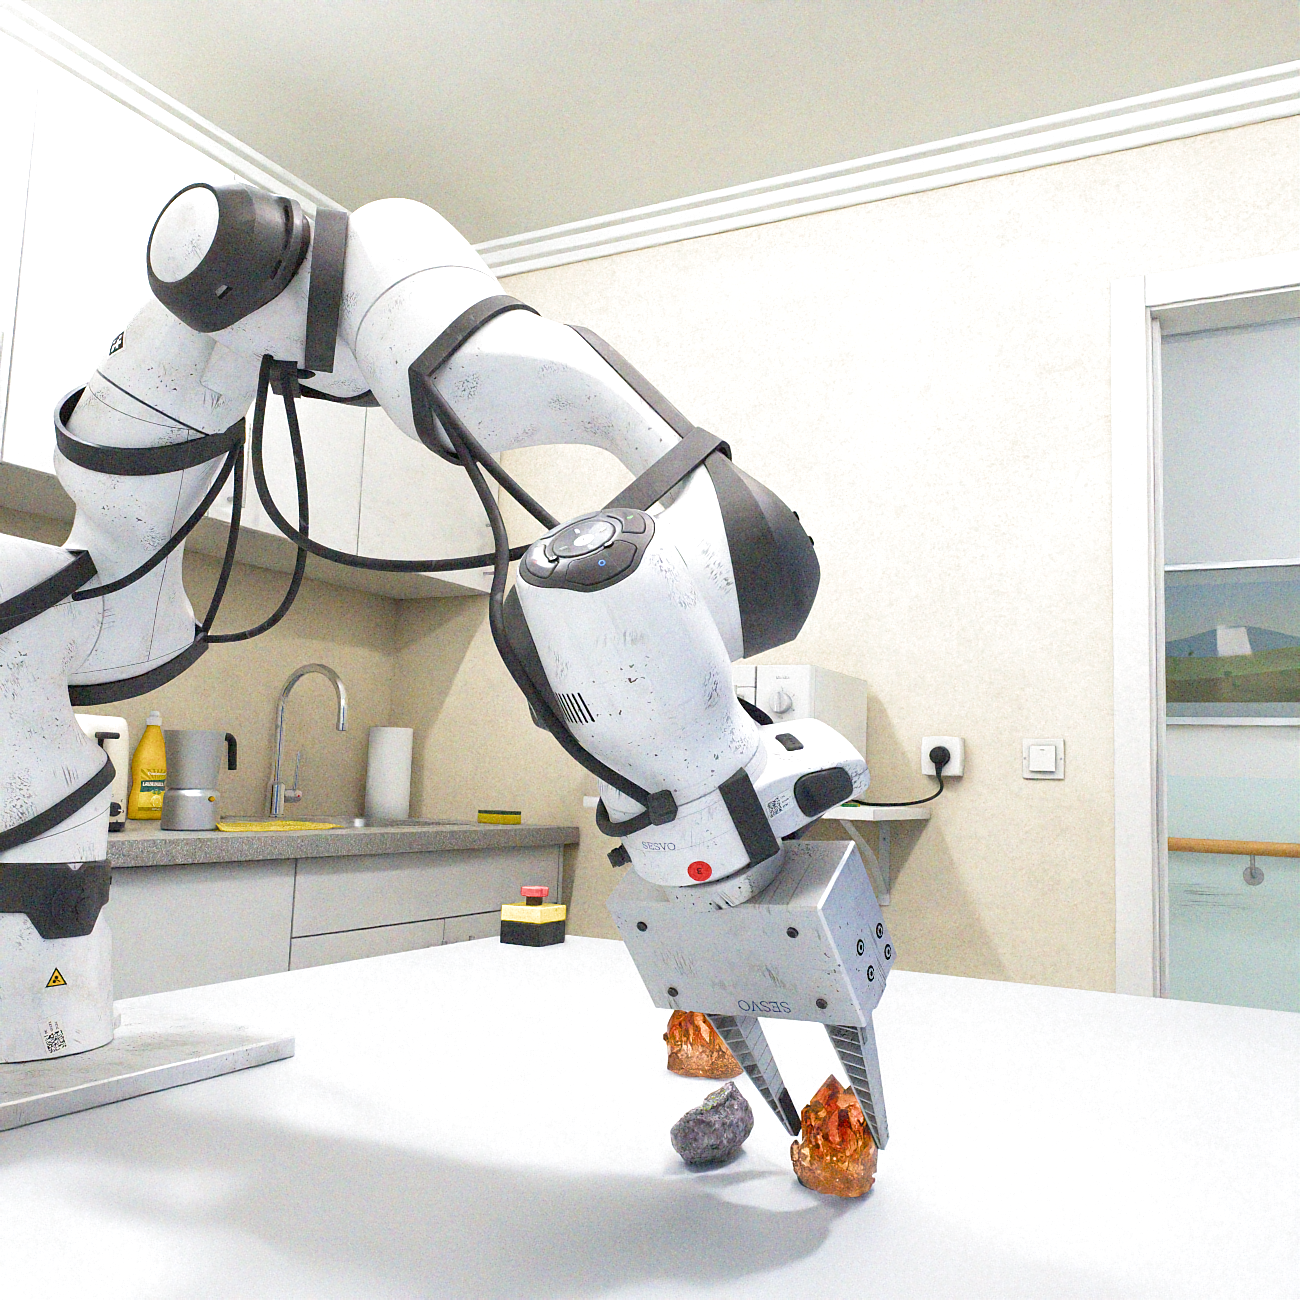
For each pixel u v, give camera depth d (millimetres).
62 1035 874
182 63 2410
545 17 2224
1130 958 2279
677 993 663
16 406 1925
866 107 2480
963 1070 1006
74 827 899
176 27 2294
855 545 2651
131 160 2130
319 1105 831
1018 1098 919
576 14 2212
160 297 794
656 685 546
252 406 2371
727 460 682
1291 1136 840
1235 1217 671
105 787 924
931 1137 806
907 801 2529
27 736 878
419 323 725
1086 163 2507
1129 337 2414
